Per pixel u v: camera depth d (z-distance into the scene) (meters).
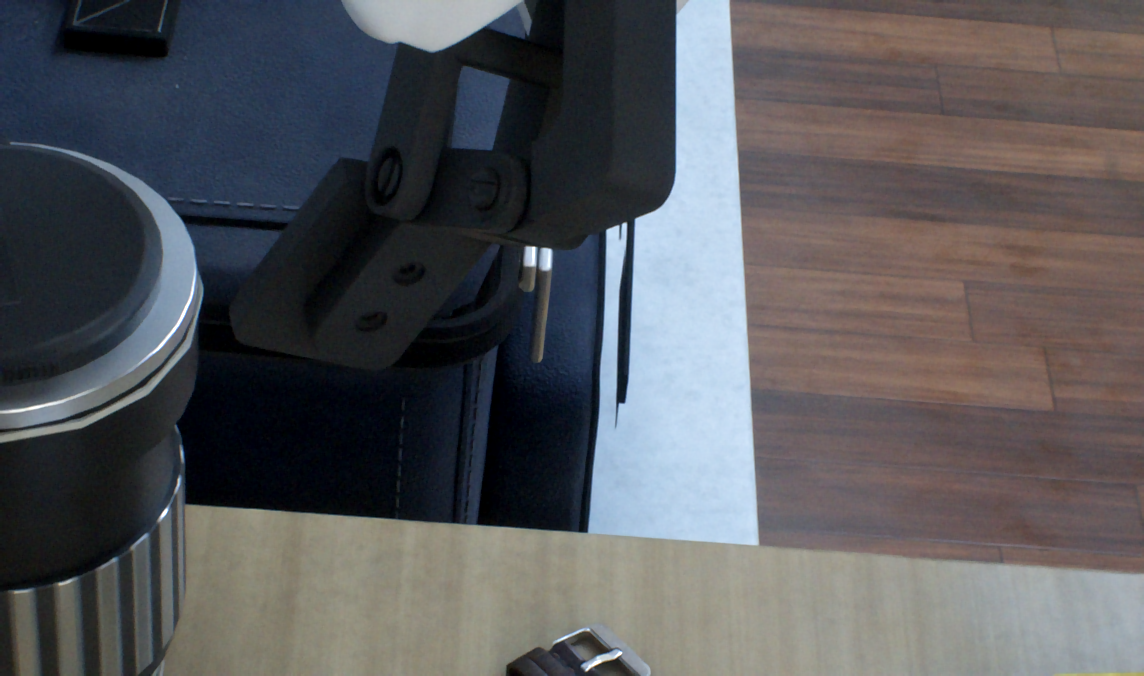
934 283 1.979
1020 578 0.644
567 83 0.391
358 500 0.748
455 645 0.612
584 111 0.386
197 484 0.745
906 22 2.227
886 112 2.131
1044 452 1.855
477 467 0.796
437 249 0.425
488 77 0.761
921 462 1.837
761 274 1.969
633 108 0.383
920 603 0.635
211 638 0.607
